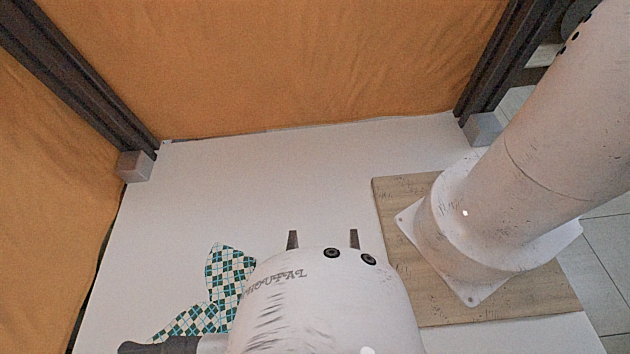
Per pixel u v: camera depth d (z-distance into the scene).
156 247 0.367
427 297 0.295
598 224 1.166
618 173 0.142
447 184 0.283
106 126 0.377
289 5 0.295
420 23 0.324
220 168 0.430
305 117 0.447
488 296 0.290
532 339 0.279
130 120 0.396
